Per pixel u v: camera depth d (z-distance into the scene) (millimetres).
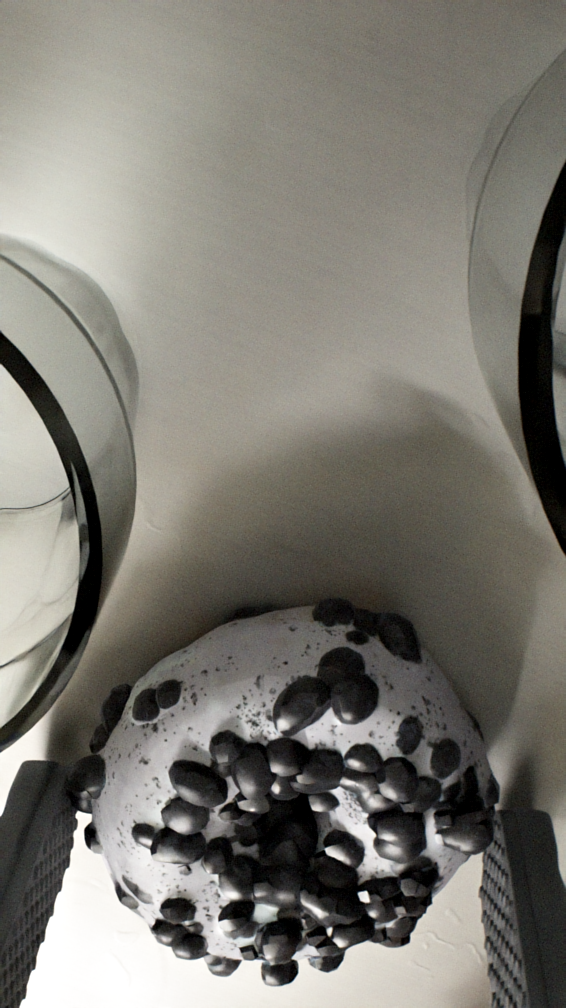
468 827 232
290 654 231
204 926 254
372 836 240
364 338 227
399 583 247
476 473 234
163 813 241
